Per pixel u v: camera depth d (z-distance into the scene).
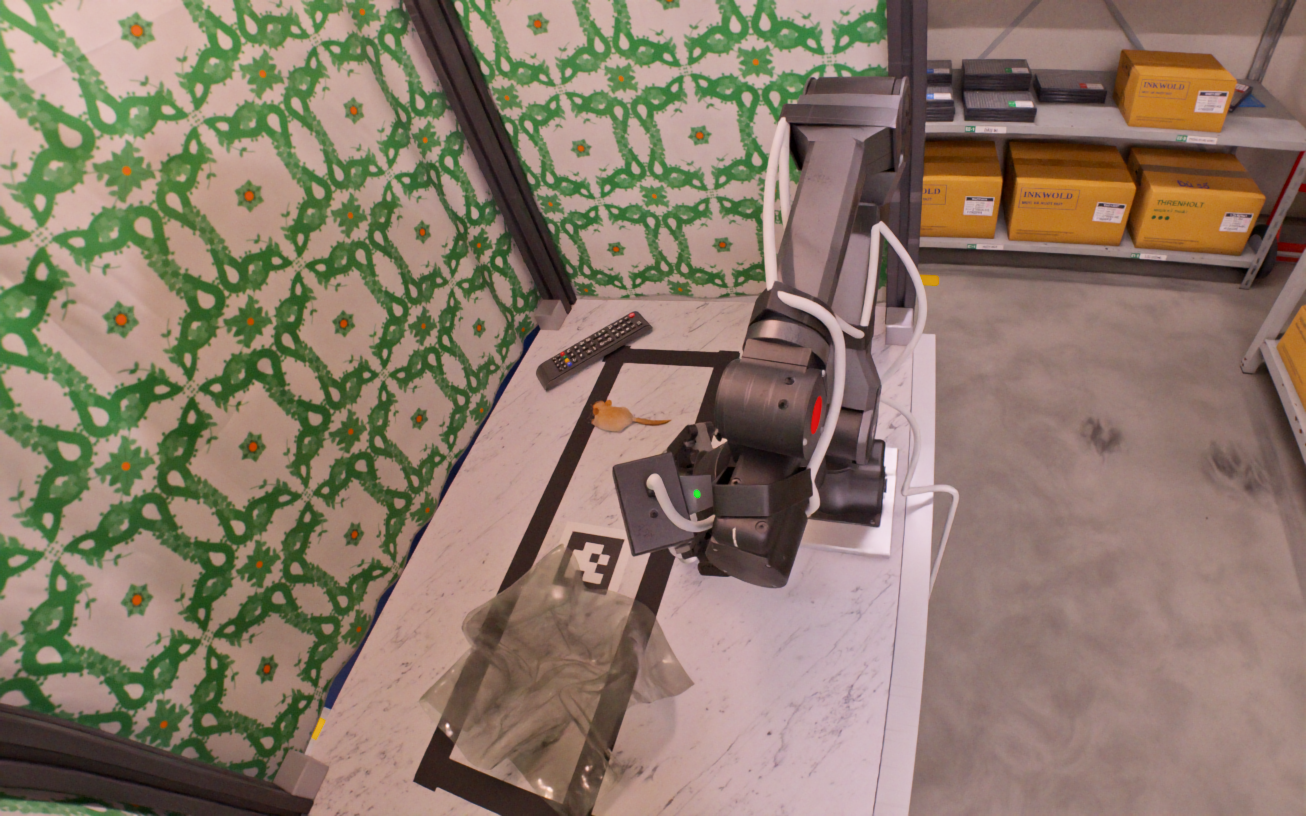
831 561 0.622
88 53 0.361
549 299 0.997
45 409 0.361
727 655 0.580
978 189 1.909
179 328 0.464
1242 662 1.075
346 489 0.657
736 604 0.614
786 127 0.430
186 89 0.441
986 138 2.215
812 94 0.445
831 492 0.607
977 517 1.498
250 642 0.546
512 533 0.739
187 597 0.482
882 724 0.503
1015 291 1.999
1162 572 1.265
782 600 0.606
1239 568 1.206
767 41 0.630
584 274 0.993
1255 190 1.563
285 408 0.578
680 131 0.746
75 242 0.372
